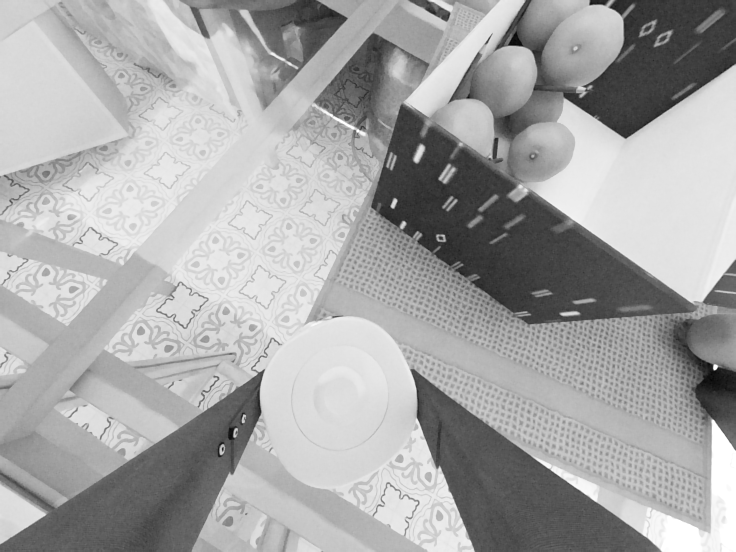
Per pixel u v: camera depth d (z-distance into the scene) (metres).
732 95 0.226
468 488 0.070
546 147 0.259
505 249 0.198
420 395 0.111
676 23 0.253
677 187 0.211
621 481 0.239
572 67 0.234
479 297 0.267
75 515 0.051
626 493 0.237
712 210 0.172
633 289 0.156
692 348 0.270
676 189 0.211
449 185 0.182
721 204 0.169
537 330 0.266
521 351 0.258
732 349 0.241
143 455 0.068
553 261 0.178
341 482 0.102
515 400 0.246
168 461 0.066
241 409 0.095
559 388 0.254
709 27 0.243
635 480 0.241
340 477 0.102
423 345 0.249
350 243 0.266
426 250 0.273
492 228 0.189
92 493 0.057
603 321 0.277
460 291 0.267
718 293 0.132
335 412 0.109
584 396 0.255
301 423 0.107
